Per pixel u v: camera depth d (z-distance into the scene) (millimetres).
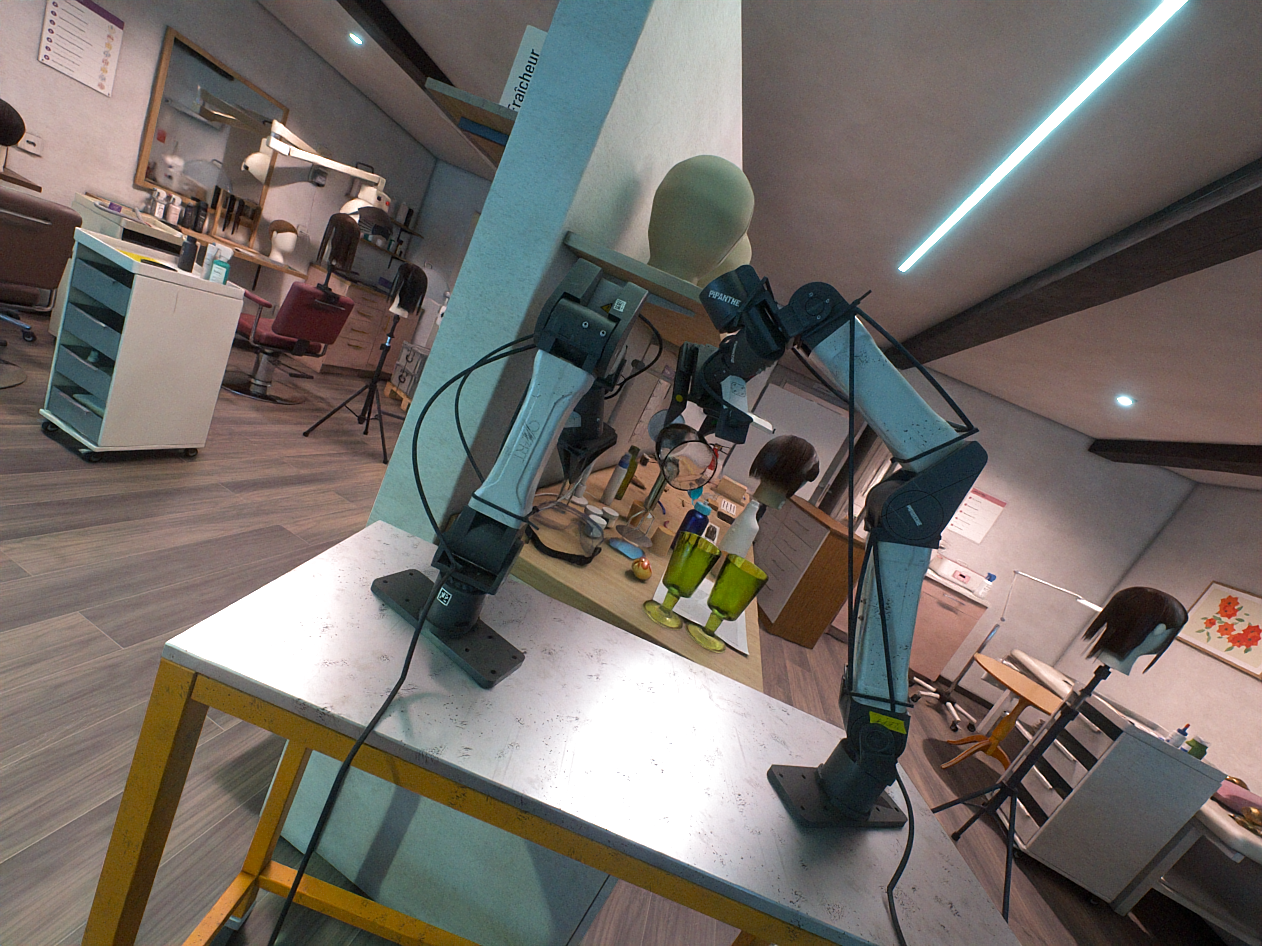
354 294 4320
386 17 2424
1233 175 1186
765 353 547
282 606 477
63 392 1974
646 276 746
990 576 3696
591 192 786
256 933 914
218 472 2248
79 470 1848
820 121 1721
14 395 2095
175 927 875
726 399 582
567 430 879
